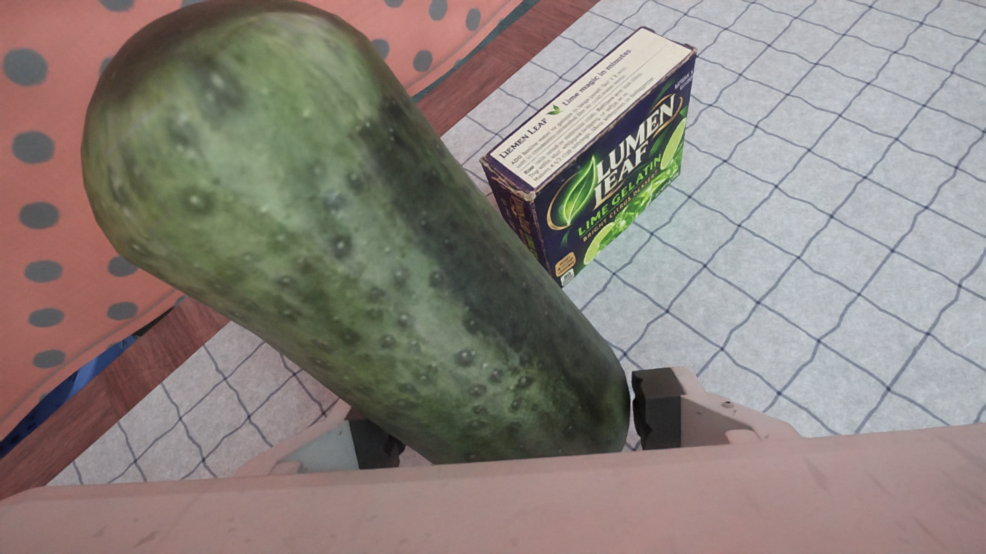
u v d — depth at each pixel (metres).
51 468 0.247
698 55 0.282
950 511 0.066
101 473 0.236
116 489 0.091
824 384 0.190
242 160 0.069
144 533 0.078
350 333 0.087
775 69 0.266
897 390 0.184
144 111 0.067
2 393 0.252
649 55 0.187
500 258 0.102
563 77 0.295
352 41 0.082
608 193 0.203
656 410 0.120
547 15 0.330
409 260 0.088
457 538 0.072
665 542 0.067
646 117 0.187
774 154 0.241
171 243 0.072
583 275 0.233
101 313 0.258
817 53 0.265
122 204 0.071
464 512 0.076
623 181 0.206
